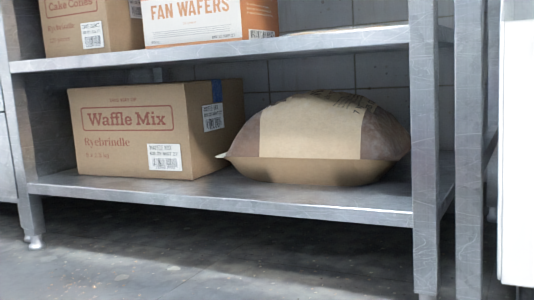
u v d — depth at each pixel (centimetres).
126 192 118.2
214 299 102.2
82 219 166.8
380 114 114.3
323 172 110.0
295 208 98.2
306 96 112.9
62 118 150.0
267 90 171.5
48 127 145.8
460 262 85.3
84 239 145.7
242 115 147.1
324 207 95.3
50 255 134.0
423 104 83.5
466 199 83.0
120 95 129.4
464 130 81.3
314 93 119.4
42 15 134.9
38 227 137.7
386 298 98.2
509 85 75.2
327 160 108.3
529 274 78.6
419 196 86.5
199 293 105.4
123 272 119.3
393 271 110.6
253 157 115.7
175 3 116.6
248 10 113.0
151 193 114.7
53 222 165.3
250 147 116.1
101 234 149.5
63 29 131.8
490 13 129.9
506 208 78.4
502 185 78.3
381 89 153.7
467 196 82.9
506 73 75.1
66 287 112.6
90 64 116.2
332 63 159.3
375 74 153.7
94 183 128.4
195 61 123.1
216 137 134.3
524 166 76.2
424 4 80.7
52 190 130.0
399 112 152.4
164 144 126.0
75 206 184.6
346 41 87.7
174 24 117.7
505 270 80.1
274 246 130.6
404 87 150.4
